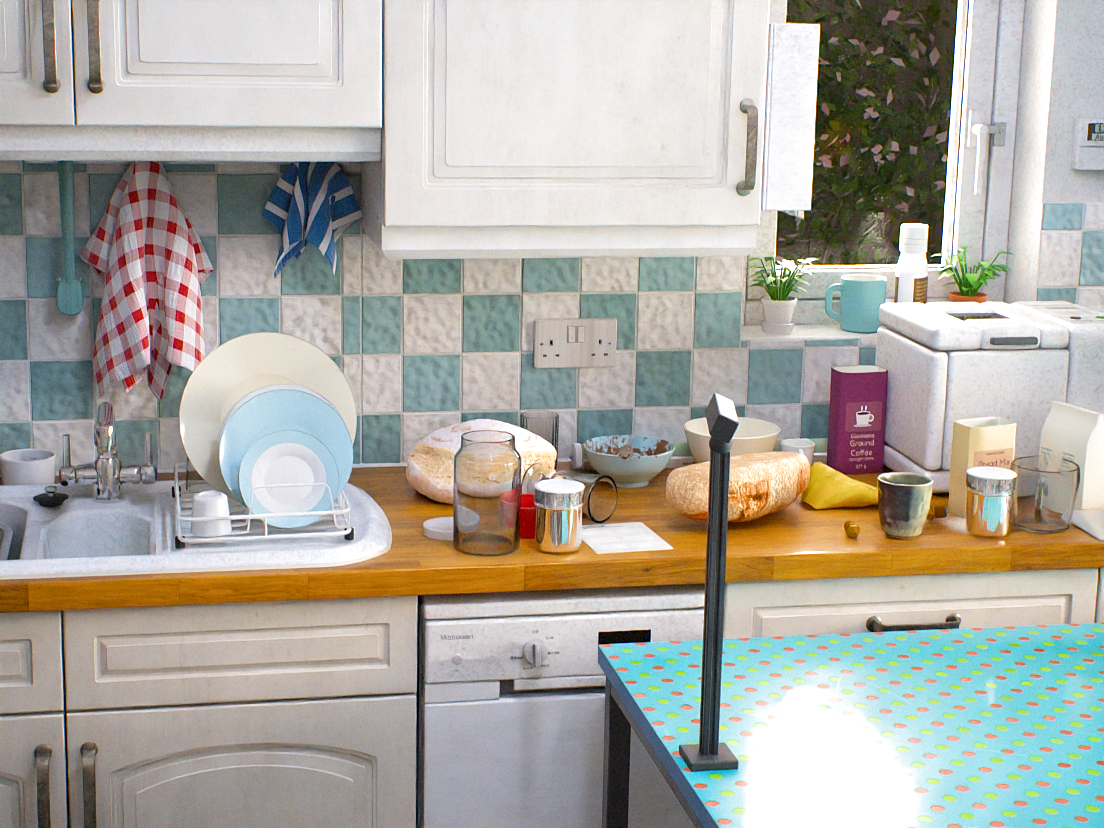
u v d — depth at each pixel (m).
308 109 3.004
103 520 3.134
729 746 2.526
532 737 2.984
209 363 3.084
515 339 3.466
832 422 3.475
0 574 2.792
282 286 3.367
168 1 2.931
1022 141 3.683
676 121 3.119
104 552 3.139
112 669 2.842
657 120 3.113
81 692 2.840
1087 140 3.572
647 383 3.531
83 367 3.331
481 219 3.092
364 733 2.937
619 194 3.126
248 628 2.868
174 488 3.188
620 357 3.511
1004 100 3.688
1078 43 3.560
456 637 2.922
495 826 3.003
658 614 2.978
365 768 2.956
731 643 2.914
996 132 3.684
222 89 2.973
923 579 3.062
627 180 3.130
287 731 2.913
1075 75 3.572
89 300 3.310
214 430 3.084
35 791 2.858
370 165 3.220
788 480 3.126
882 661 2.851
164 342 3.273
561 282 3.461
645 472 3.327
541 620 2.943
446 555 2.946
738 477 3.064
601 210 3.126
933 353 3.282
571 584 2.929
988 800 2.378
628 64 3.085
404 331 3.425
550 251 3.152
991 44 3.664
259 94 2.985
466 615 2.920
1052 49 3.556
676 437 3.563
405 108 3.032
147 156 3.002
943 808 2.352
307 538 2.988
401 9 2.999
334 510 2.969
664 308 3.507
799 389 3.590
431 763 2.961
